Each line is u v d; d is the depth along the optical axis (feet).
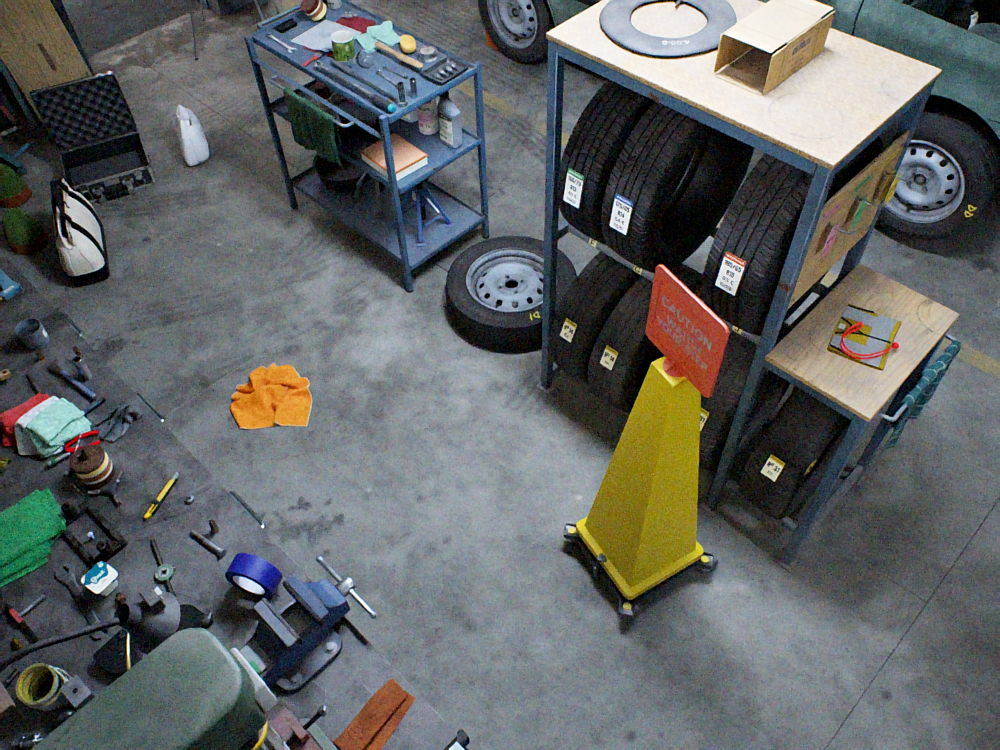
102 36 17.350
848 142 6.074
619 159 7.548
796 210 6.621
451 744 5.580
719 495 9.528
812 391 7.415
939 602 8.987
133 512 6.713
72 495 6.836
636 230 7.685
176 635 3.798
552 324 10.058
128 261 12.905
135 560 6.440
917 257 12.358
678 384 6.697
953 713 8.259
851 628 8.839
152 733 3.523
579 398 10.909
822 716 8.284
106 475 6.845
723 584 9.203
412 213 12.740
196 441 10.684
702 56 6.878
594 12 7.398
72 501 6.799
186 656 3.730
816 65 6.734
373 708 5.623
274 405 10.883
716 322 6.000
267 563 6.010
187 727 3.534
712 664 8.649
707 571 9.270
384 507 9.971
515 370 11.248
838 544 9.460
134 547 6.512
